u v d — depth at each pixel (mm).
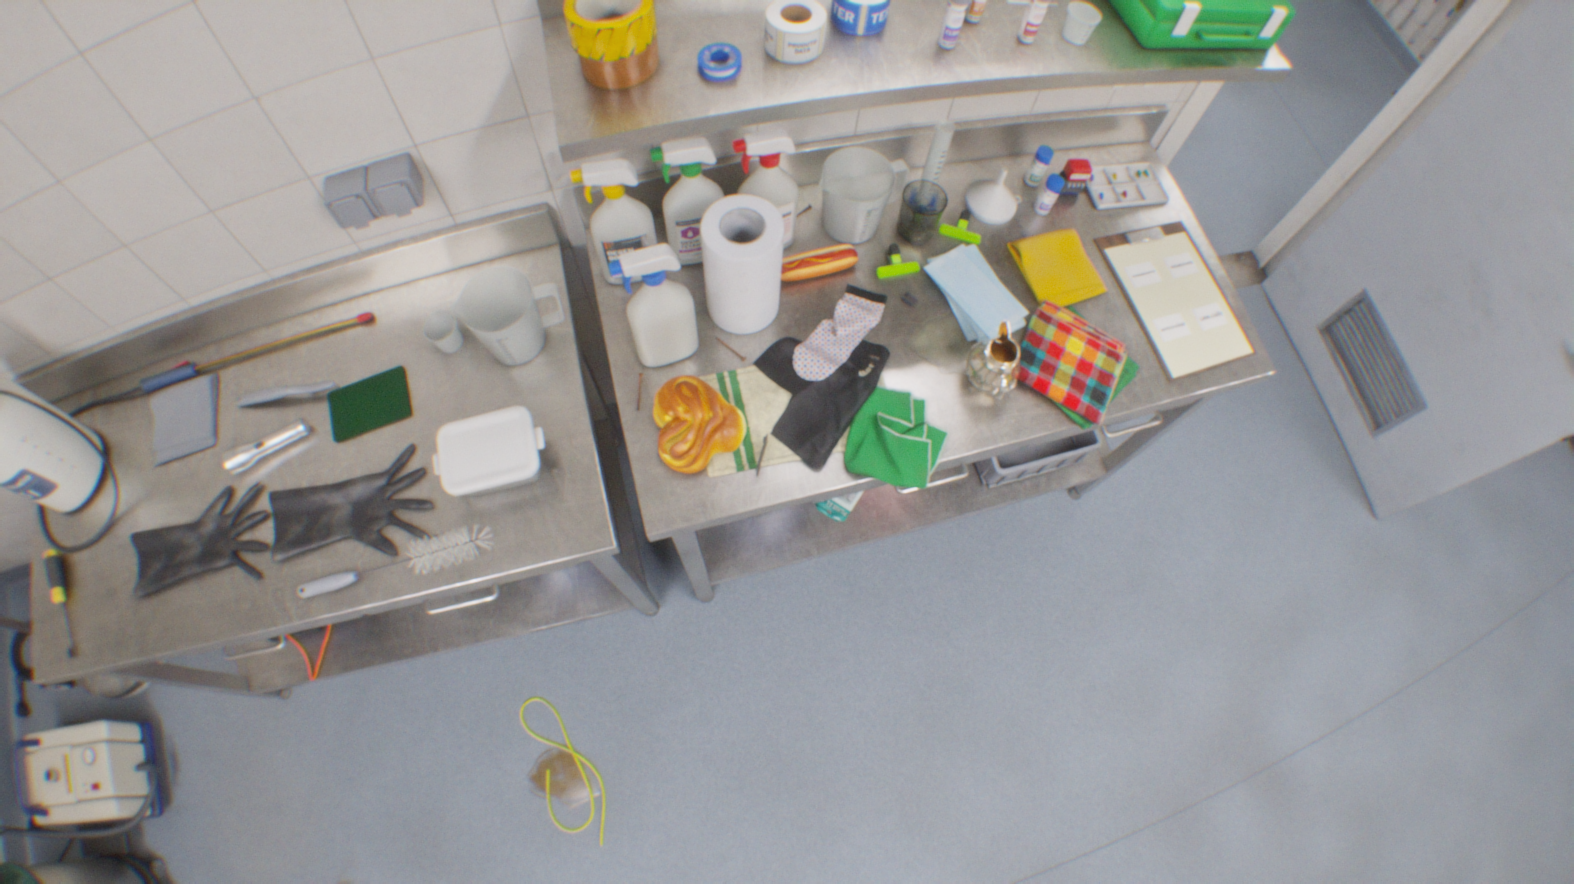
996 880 1799
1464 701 2036
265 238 1060
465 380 1220
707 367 1239
